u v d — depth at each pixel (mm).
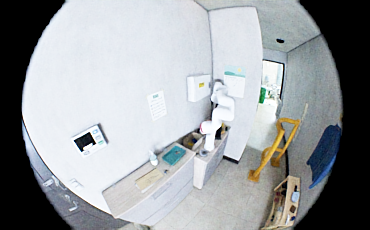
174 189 803
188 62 926
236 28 860
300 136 970
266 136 2131
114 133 545
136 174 674
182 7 637
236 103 1308
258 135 2242
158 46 631
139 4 374
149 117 743
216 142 1180
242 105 1256
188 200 1136
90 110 401
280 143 1752
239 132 1424
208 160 950
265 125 2575
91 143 406
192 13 757
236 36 919
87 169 390
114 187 524
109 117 503
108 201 397
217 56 1217
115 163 569
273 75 4834
